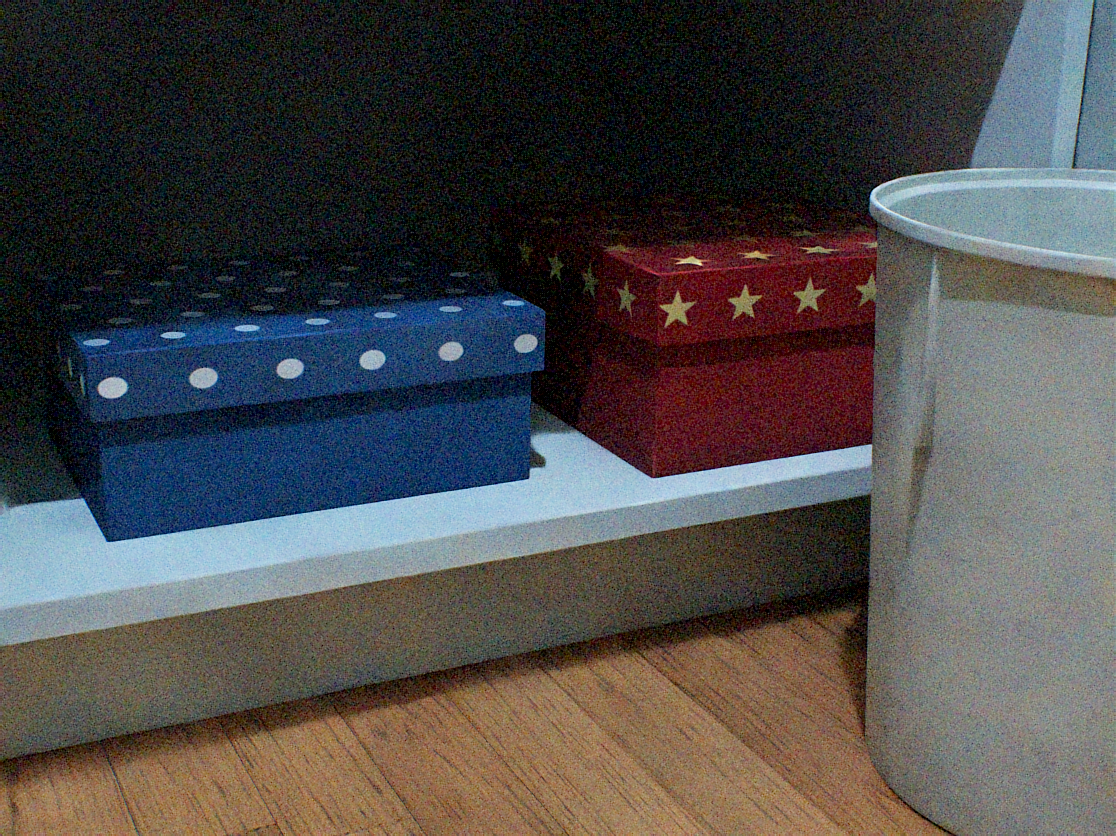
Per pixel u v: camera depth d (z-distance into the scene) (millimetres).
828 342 827
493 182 1246
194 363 688
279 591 690
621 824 667
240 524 725
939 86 901
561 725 749
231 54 1118
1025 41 835
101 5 1067
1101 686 603
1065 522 586
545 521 745
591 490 782
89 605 650
